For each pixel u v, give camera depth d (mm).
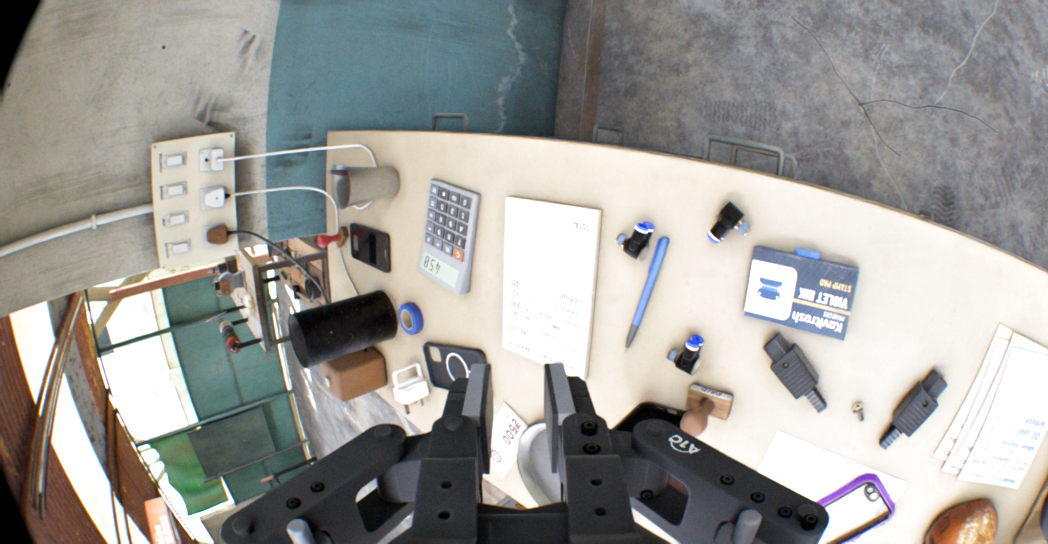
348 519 81
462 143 587
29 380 774
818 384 352
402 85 1017
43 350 1071
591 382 529
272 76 729
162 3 433
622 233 447
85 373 1952
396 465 98
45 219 342
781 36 980
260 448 4401
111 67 393
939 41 653
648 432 106
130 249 553
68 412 1298
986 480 214
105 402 2423
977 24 532
